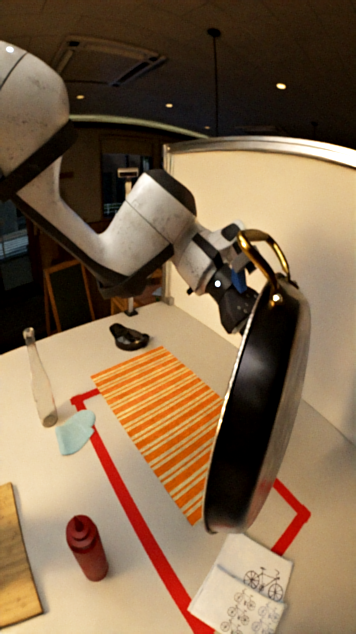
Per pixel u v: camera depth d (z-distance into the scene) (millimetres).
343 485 493
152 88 2047
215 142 742
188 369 913
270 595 344
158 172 289
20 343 2894
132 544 468
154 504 538
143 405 779
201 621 339
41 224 257
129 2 631
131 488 571
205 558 435
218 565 408
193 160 907
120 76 1674
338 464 547
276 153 575
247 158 681
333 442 610
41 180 215
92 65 1403
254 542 433
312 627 267
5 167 193
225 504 174
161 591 392
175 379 871
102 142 3411
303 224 594
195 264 356
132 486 575
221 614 333
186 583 400
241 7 509
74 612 357
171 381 863
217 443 162
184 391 823
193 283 374
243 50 978
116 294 357
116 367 930
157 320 1219
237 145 660
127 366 934
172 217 301
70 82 1685
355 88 648
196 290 382
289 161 548
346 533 392
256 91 1623
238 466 160
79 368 935
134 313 1255
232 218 847
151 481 584
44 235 3667
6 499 514
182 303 1296
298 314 167
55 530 485
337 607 273
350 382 575
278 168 594
